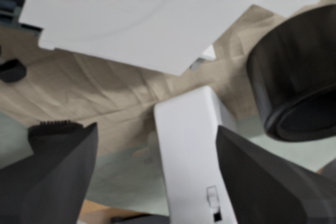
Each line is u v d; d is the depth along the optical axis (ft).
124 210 3.116
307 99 0.664
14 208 0.287
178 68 0.565
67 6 0.420
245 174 0.431
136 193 1.589
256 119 1.096
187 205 0.759
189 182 0.775
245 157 0.428
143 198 1.673
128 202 1.698
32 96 0.811
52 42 0.471
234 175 0.468
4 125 0.913
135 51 0.513
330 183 0.347
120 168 1.294
